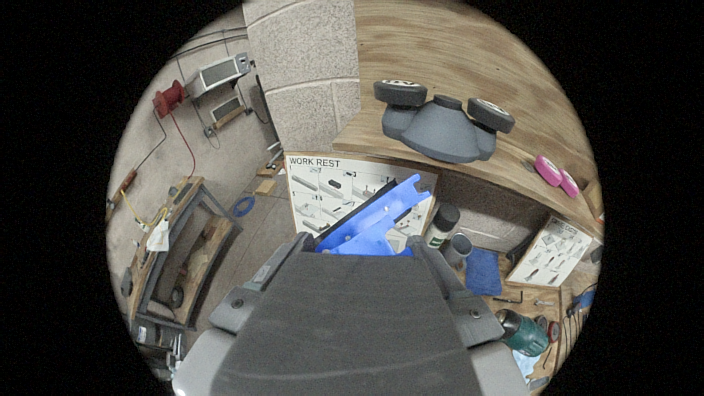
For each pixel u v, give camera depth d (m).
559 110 0.090
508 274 0.457
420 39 0.141
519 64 0.087
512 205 0.348
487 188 0.349
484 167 0.171
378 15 0.118
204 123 1.195
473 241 0.545
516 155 0.198
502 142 0.222
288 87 0.285
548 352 0.214
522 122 0.172
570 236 0.244
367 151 0.210
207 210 1.642
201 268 1.271
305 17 0.133
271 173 2.361
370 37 0.160
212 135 1.393
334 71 0.240
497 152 0.197
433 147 0.170
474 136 0.157
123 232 0.495
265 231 1.750
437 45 0.140
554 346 0.212
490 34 0.074
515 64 0.093
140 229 0.719
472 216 0.449
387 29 0.140
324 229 0.553
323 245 0.185
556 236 0.278
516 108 0.159
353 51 0.197
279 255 0.092
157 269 0.702
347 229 0.207
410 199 0.216
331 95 0.289
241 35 0.830
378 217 0.216
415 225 0.444
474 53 0.122
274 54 0.208
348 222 0.209
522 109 0.152
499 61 0.108
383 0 0.088
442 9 0.074
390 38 0.154
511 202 0.342
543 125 0.143
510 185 0.163
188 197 0.963
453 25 0.094
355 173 0.414
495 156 0.189
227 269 1.498
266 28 0.145
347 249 0.109
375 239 0.105
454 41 0.120
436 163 0.190
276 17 0.124
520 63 0.084
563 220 0.244
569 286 0.325
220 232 1.518
